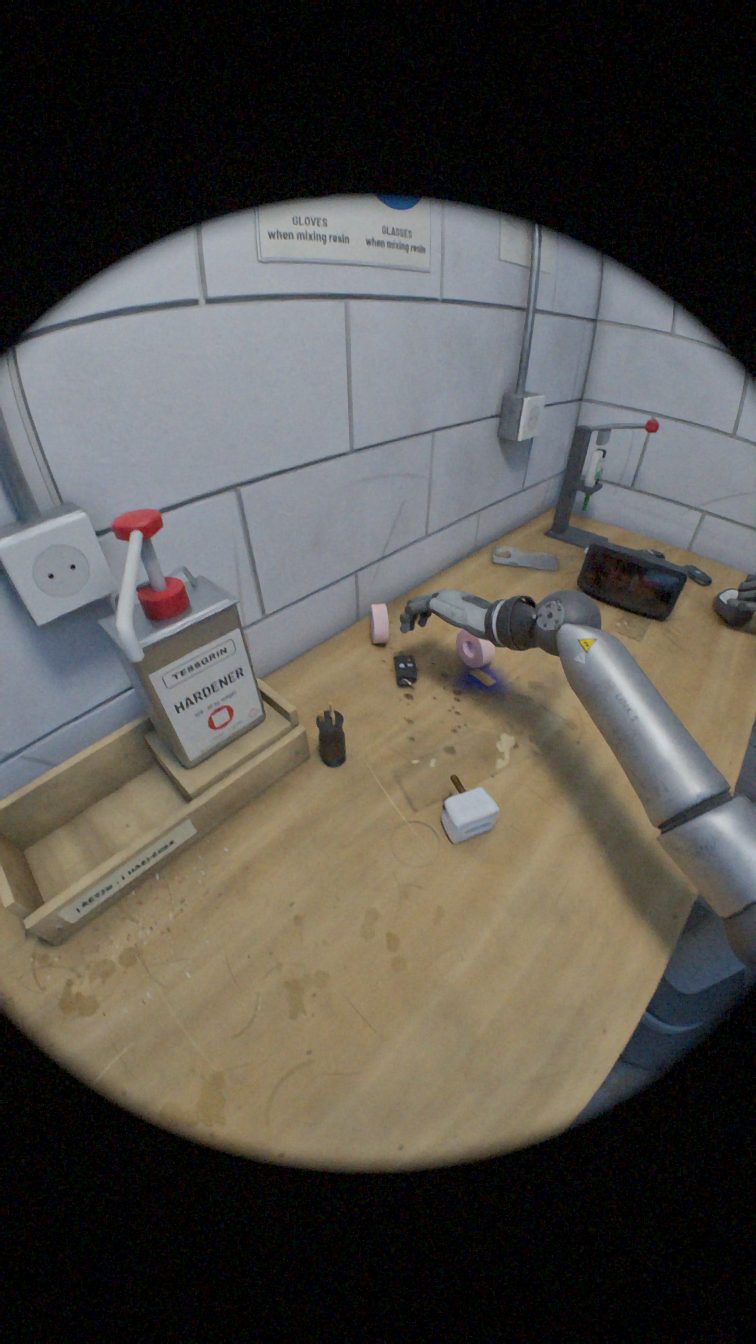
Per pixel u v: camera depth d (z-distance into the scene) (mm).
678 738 337
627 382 964
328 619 760
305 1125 296
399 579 860
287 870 467
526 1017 355
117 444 395
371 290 498
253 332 430
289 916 430
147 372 379
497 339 716
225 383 440
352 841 491
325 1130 293
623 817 503
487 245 579
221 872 465
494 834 494
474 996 372
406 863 471
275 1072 328
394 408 632
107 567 398
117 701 534
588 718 624
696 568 942
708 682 676
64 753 510
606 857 466
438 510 843
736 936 269
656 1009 906
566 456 1162
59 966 382
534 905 432
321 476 600
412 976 387
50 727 481
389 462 682
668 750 334
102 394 361
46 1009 349
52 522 351
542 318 776
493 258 604
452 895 444
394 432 657
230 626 423
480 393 759
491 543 1059
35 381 313
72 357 325
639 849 471
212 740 479
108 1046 332
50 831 480
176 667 399
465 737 602
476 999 370
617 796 525
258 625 649
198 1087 315
